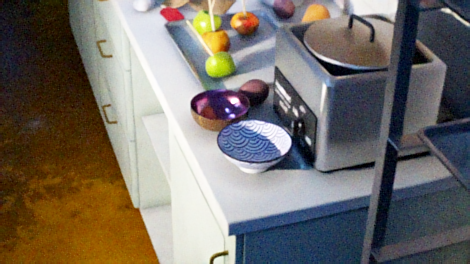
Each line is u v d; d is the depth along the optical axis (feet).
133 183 8.587
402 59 3.515
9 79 12.022
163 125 7.945
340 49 4.901
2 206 9.371
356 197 4.861
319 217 4.890
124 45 7.647
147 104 8.059
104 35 8.811
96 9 9.206
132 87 7.929
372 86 4.742
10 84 11.890
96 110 11.283
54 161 10.193
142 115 8.111
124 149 8.713
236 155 5.092
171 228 8.519
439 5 3.302
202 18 6.583
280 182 4.964
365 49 4.891
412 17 3.406
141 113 8.094
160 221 8.615
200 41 6.588
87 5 9.936
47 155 10.305
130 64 7.785
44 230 9.021
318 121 4.838
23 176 9.899
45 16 14.001
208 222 5.307
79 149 10.439
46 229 9.037
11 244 8.793
